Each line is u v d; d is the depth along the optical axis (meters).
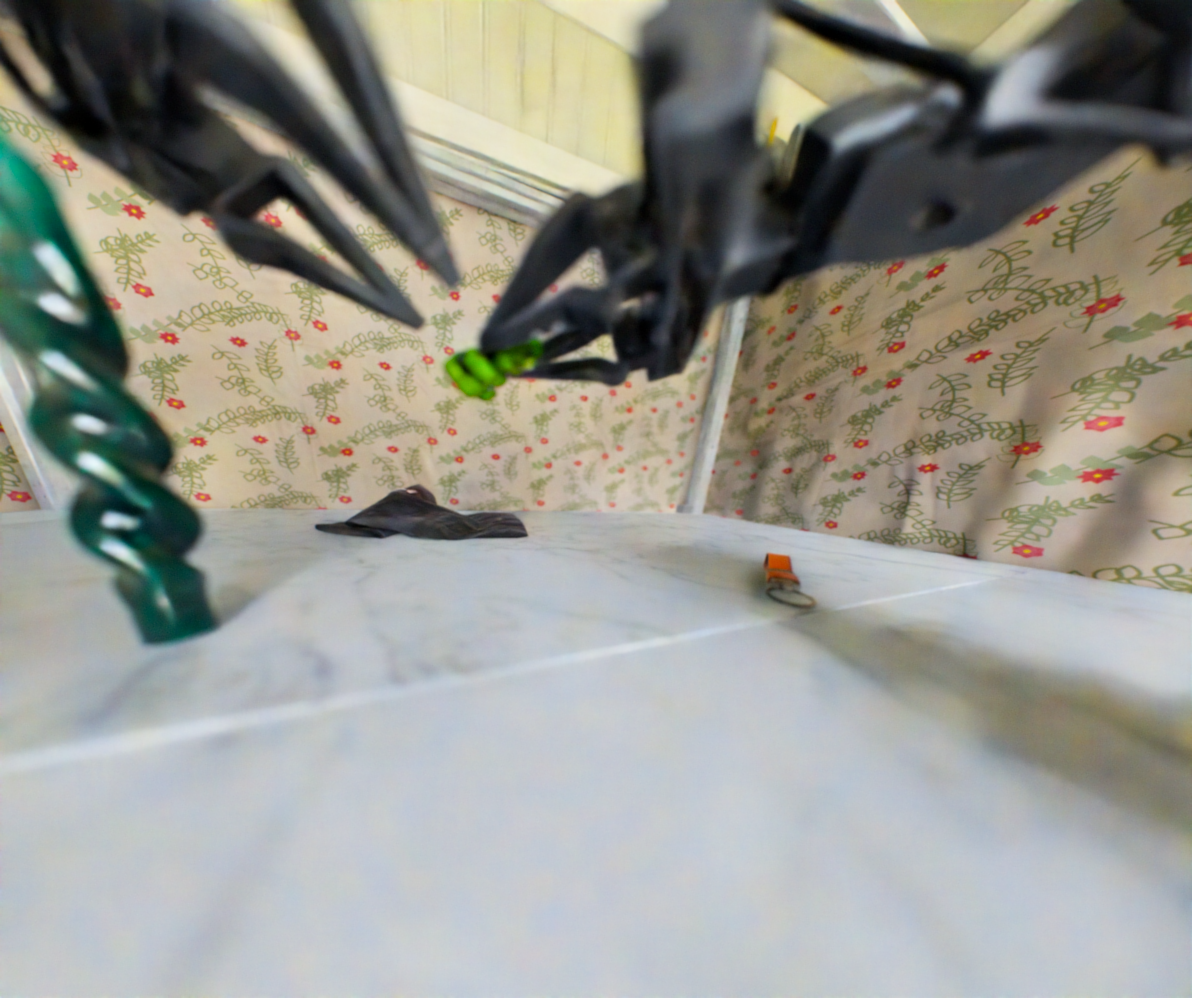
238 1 0.517
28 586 0.171
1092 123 0.074
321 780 0.074
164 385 0.452
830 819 0.071
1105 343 0.315
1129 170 0.305
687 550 0.356
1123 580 0.309
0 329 0.084
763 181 0.107
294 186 0.115
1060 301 0.342
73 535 0.101
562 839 0.065
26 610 0.145
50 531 0.298
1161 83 0.075
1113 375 0.313
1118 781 0.085
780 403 0.654
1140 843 0.069
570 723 0.096
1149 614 0.221
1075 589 0.278
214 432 0.489
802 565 0.311
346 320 0.505
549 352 0.171
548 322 0.123
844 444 0.538
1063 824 0.073
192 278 0.432
